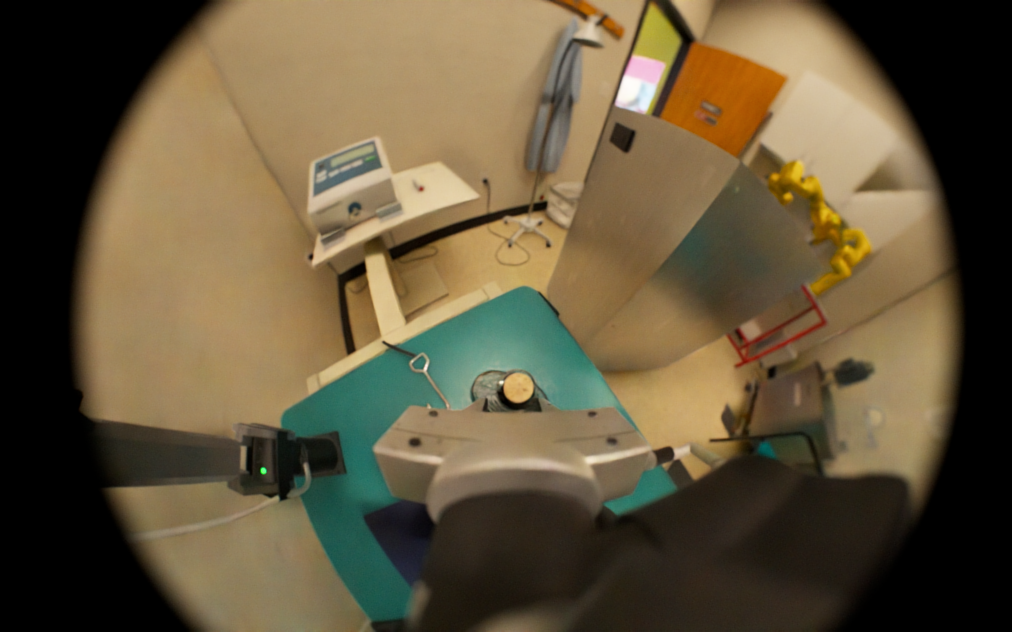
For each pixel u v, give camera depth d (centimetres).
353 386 30.3
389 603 11.5
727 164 14.8
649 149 30.5
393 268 93.3
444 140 81.6
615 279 52.1
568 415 11.3
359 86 35.3
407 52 32.8
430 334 37.6
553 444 6.7
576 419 10.8
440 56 40.4
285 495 10.0
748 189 15.4
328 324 75.0
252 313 28.1
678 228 28.1
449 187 66.7
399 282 102.9
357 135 53.2
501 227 155.0
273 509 12.9
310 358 51.6
